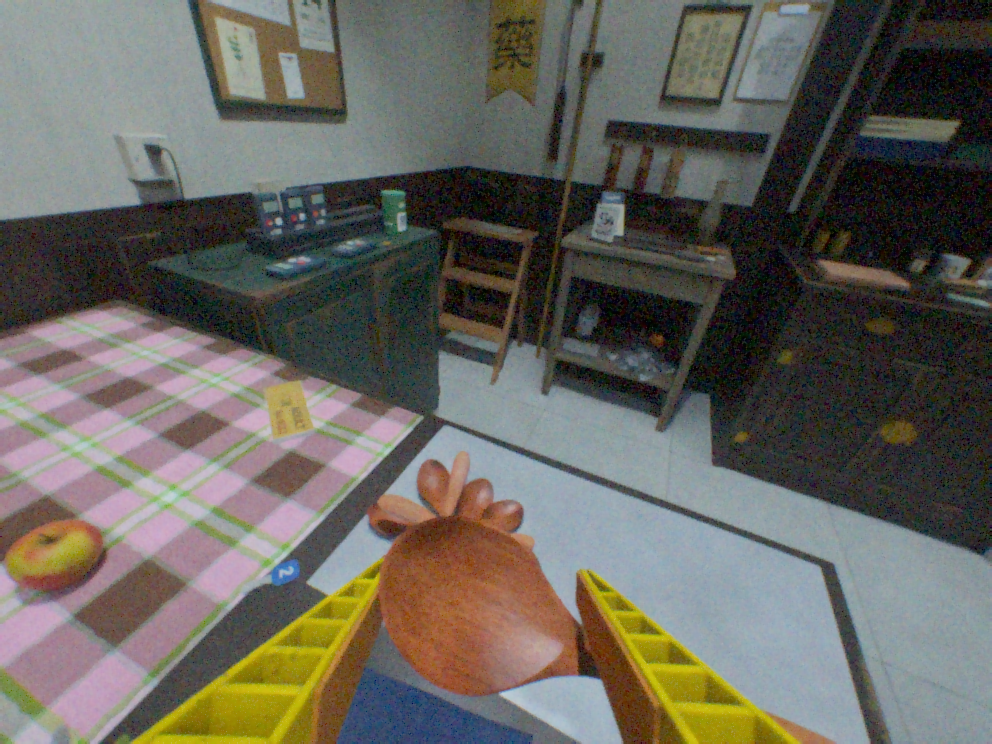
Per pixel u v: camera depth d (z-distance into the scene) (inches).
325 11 46.10
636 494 21.56
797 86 59.48
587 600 4.60
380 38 54.95
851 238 64.02
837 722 13.79
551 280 84.56
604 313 87.80
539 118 75.15
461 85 75.38
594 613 4.31
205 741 2.25
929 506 56.77
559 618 5.00
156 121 35.20
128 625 14.42
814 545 56.18
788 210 66.55
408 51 60.43
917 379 50.37
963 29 45.83
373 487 20.48
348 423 24.33
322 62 47.52
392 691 13.42
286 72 43.91
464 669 4.47
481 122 79.67
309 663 3.08
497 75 73.62
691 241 68.81
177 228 38.93
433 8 62.80
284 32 42.58
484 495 20.30
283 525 18.21
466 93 77.64
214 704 2.64
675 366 75.82
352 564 16.95
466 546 5.02
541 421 74.11
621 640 3.61
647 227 74.41
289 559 16.95
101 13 30.49
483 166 83.53
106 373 26.50
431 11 62.57
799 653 15.52
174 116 36.27
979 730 39.79
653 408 80.62
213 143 39.73
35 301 31.53
